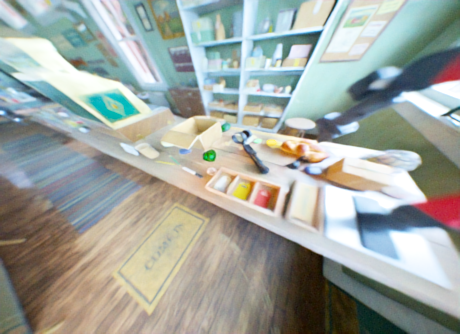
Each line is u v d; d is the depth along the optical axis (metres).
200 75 1.782
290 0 1.027
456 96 0.675
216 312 0.691
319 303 0.692
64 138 2.524
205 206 1.184
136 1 1.485
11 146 2.390
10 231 1.071
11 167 1.867
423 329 0.375
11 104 2.343
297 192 0.381
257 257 0.865
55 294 0.786
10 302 0.733
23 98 2.614
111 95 0.537
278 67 1.283
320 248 0.275
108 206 1.246
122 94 0.569
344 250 0.269
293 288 0.742
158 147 0.636
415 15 0.866
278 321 0.655
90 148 2.152
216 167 0.495
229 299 0.725
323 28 0.931
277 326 0.643
